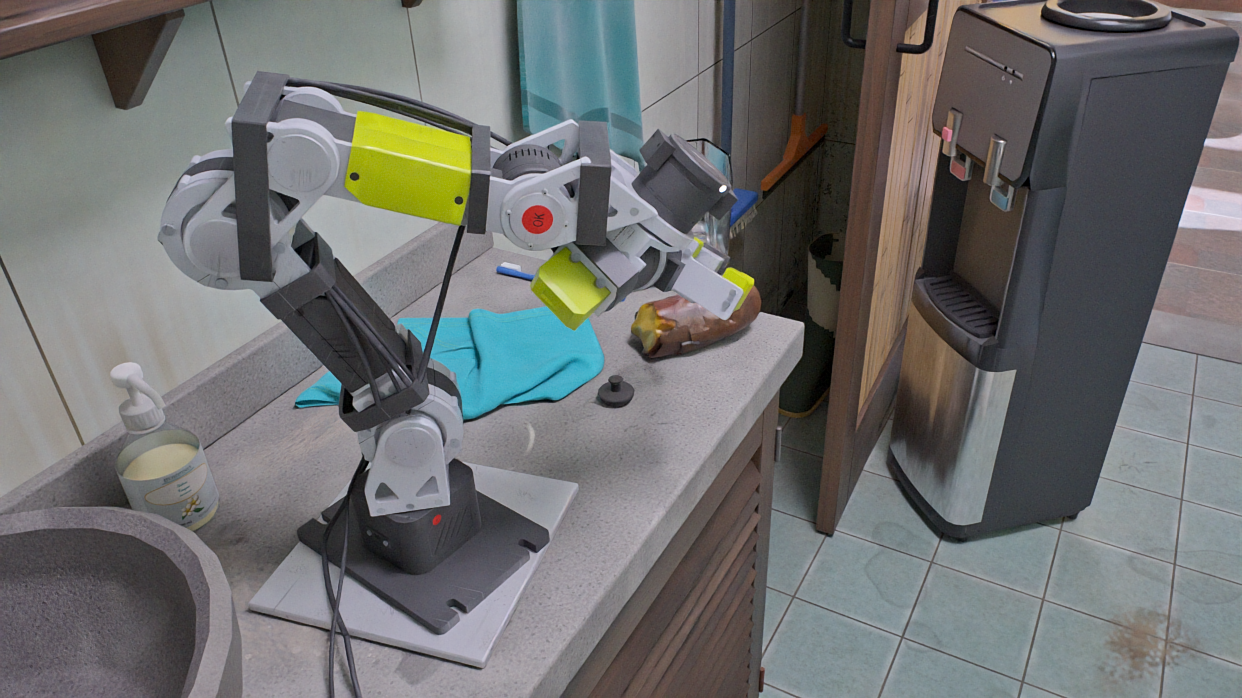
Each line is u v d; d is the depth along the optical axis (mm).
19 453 785
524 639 725
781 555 1824
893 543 1840
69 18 607
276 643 729
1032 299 1529
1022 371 1610
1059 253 1490
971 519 1787
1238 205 3028
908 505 1928
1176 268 2702
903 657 1617
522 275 1196
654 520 830
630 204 628
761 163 2157
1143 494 1931
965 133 1528
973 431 1674
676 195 647
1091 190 1439
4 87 705
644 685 942
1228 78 4057
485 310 1117
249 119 556
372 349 661
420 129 638
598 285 662
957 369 1662
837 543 1845
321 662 713
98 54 758
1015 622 1671
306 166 575
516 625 736
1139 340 1635
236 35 868
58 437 812
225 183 573
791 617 1697
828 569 1790
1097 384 1670
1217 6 5029
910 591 1738
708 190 648
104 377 836
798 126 2173
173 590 636
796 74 2216
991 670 1589
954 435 1715
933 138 1910
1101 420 1723
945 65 1565
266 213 583
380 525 749
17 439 780
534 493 849
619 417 954
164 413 879
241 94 889
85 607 659
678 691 1048
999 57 1424
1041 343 1585
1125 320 1602
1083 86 1338
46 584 659
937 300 1696
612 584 774
